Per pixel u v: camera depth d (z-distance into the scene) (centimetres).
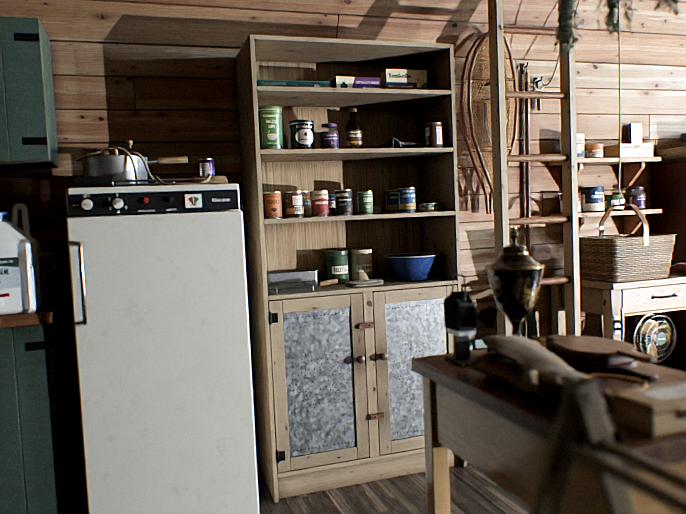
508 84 319.9
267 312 255.5
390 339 274.0
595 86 343.5
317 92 259.2
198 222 217.2
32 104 227.9
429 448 158.7
